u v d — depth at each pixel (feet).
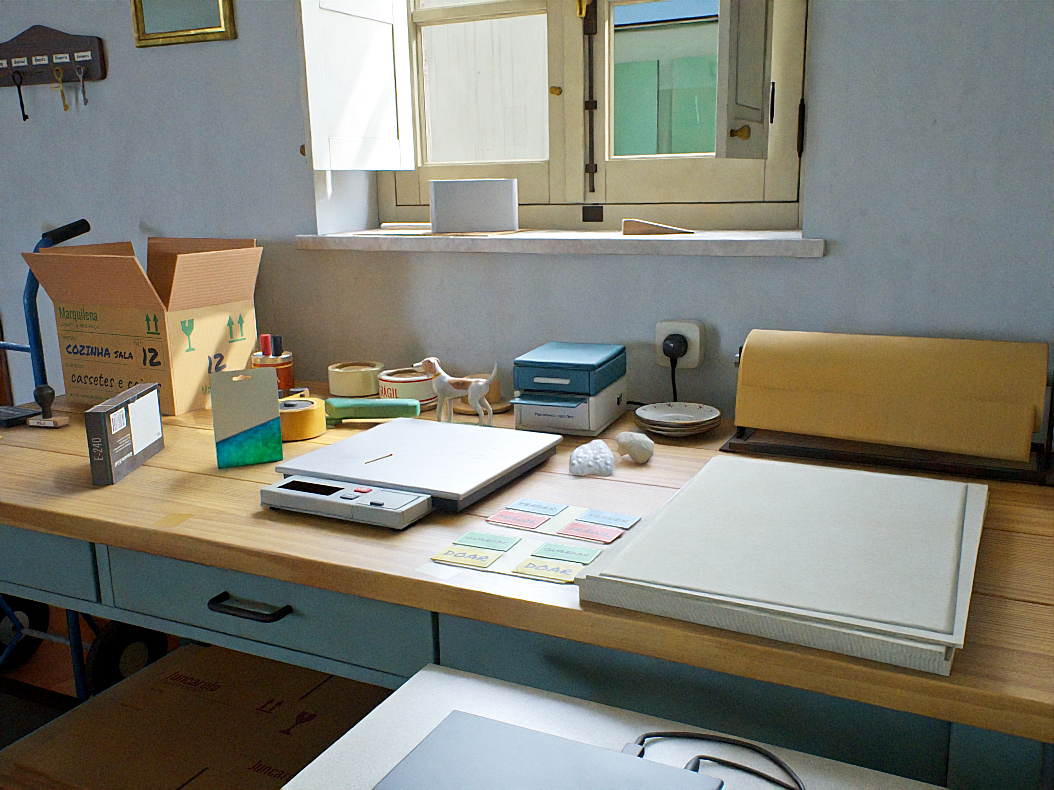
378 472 4.213
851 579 3.059
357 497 3.944
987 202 4.807
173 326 5.725
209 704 6.183
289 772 5.454
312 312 6.835
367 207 7.153
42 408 5.578
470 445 4.605
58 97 7.489
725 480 4.064
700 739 2.718
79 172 7.561
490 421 5.282
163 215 7.268
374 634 3.679
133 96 7.150
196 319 5.873
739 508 3.723
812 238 5.166
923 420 4.427
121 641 7.457
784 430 4.718
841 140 5.044
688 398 5.713
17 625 8.082
